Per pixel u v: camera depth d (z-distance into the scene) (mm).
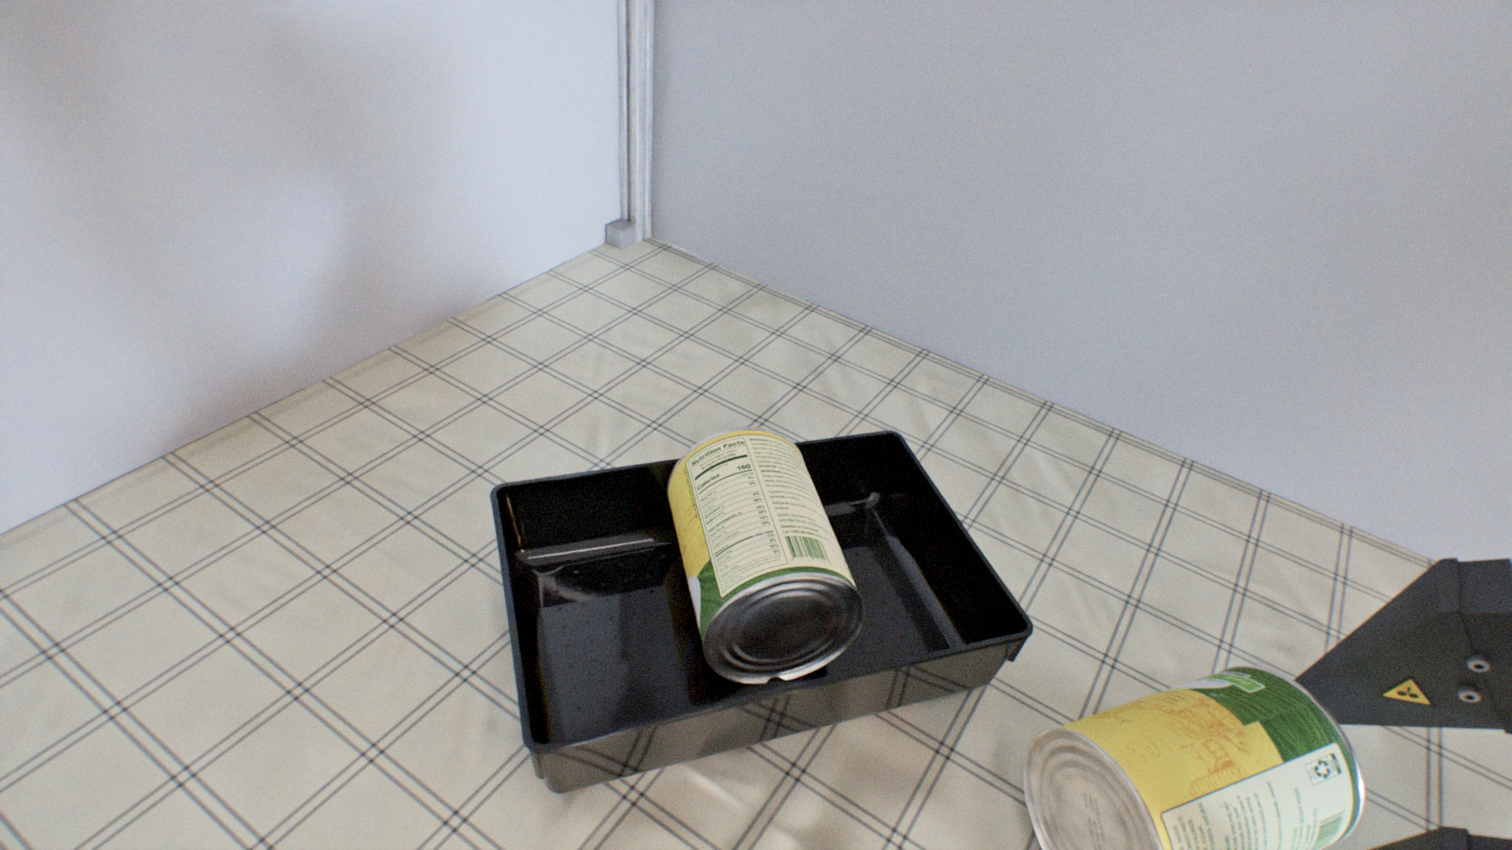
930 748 384
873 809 358
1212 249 501
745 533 371
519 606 398
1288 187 464
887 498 491
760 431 424
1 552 412
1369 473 516
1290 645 455
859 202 615
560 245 679
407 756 354
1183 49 458
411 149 525
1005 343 607
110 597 399
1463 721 311
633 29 623
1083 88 495
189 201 428
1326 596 487
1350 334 483
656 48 644
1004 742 390
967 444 562
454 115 541
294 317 506
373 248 532
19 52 348
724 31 605
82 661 372
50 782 330
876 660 415
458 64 528
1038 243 557
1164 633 452
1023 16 493
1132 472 558
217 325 468
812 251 659
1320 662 337
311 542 437
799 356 623
